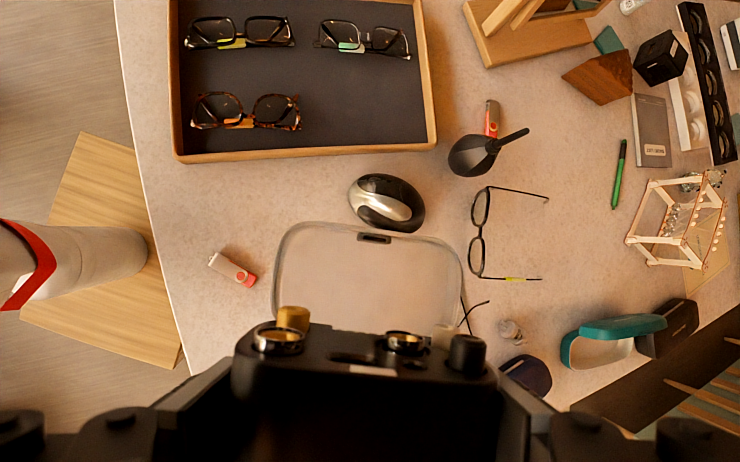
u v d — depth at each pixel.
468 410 0.061
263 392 0.058
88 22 0.945
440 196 0.439
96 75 0.959
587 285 0.503
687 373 1.652
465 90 0.447
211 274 0.372
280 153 0.364
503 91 0.462
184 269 0.365
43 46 0.911
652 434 1.194
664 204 0.550
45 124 0.922
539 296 0.480
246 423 0.058
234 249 0.378
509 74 0.464
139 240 0.485
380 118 0.410
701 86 0.572
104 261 0.382
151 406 0.060
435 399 0.060
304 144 0.388
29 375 0.914
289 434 0.057
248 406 0.058
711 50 0.574
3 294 0.231
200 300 0.369
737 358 1.800
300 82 0.386
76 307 0.476
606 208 0.512
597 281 0.509
